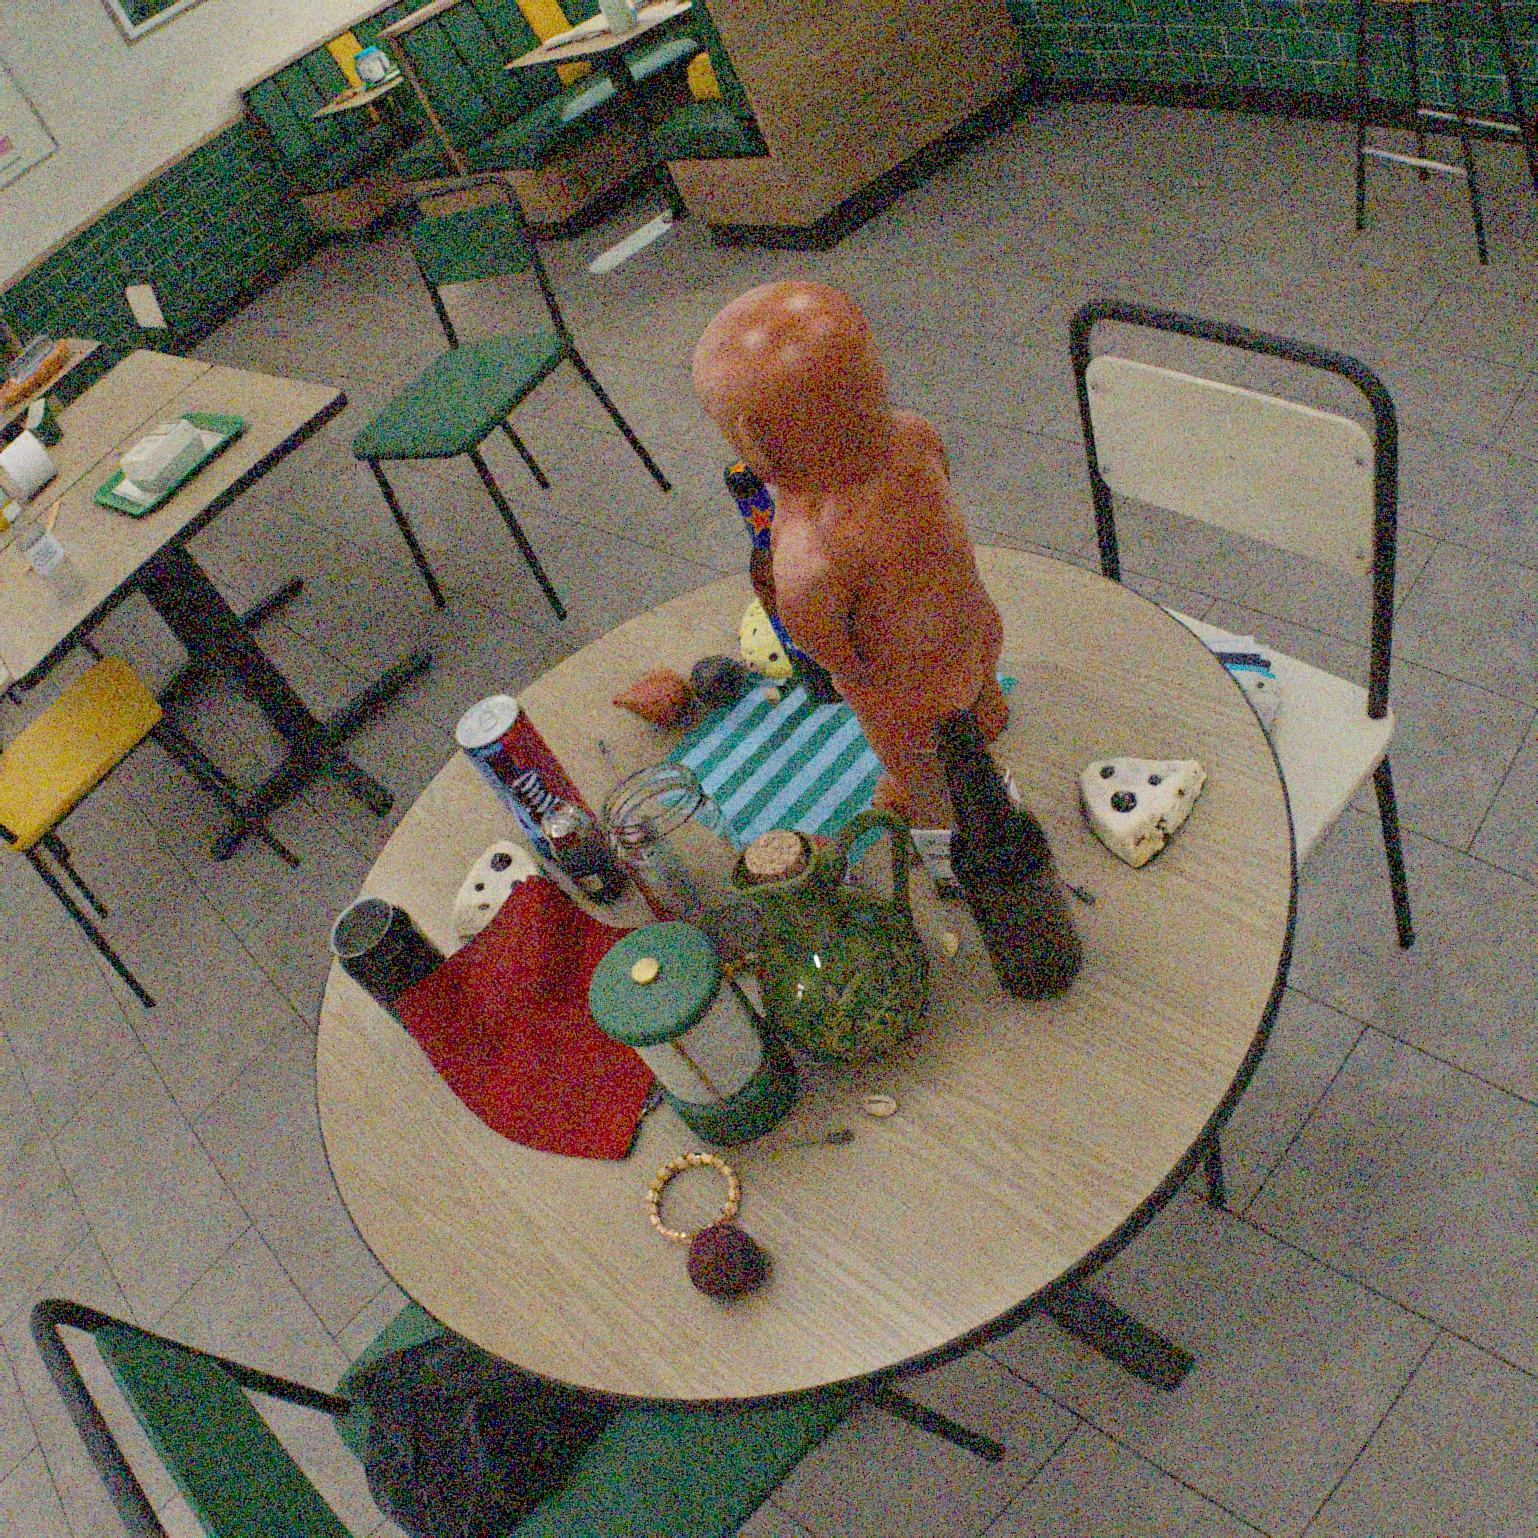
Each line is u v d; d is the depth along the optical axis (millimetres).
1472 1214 1241
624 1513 933
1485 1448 1054
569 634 2670
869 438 756
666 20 3550
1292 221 2858
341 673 2920
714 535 2729
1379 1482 1078
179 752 2249
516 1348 765
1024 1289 683
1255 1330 1264
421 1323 1128
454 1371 1057
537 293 4212
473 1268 819
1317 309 2552
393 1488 982
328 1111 965
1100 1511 1182
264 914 2411
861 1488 1300
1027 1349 1356
